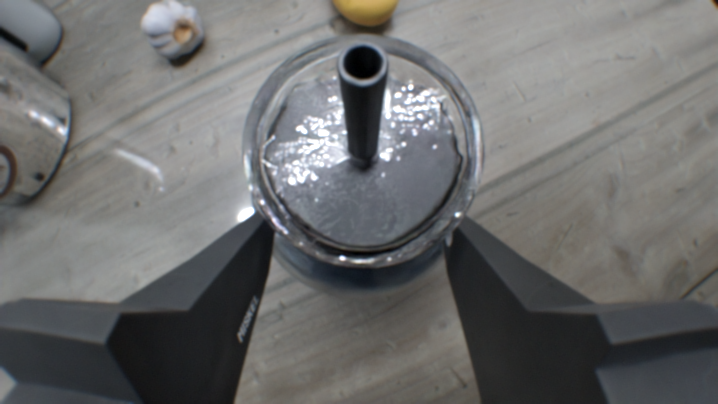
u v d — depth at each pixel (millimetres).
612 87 355
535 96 350
